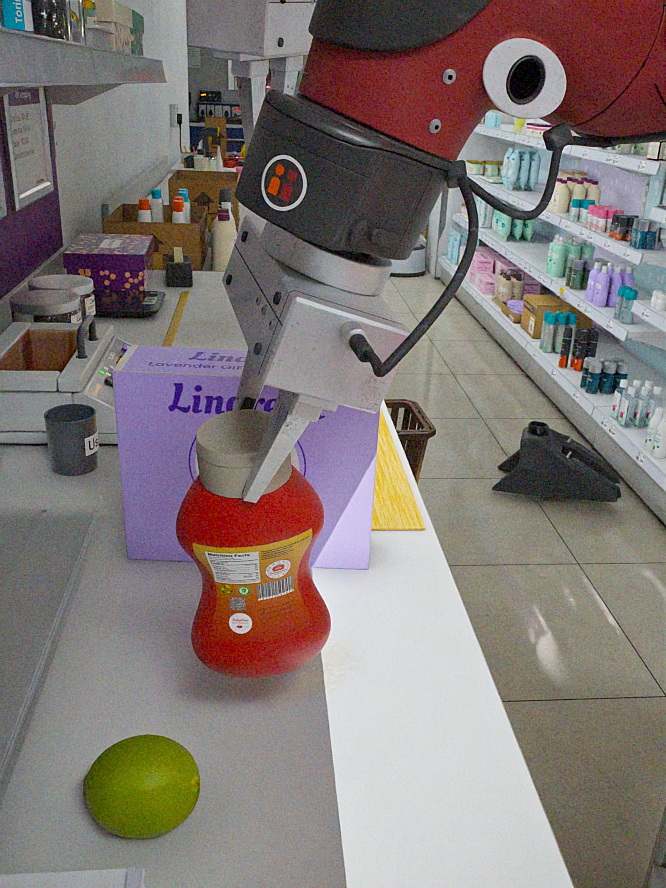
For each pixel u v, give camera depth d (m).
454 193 5.958
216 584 0.494
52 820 0.520
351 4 0.340
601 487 2.814
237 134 8.695
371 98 0.350
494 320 4.763
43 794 0.538
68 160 2.083
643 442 2.963
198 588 0.763
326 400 0.383
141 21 1.689
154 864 0.494
